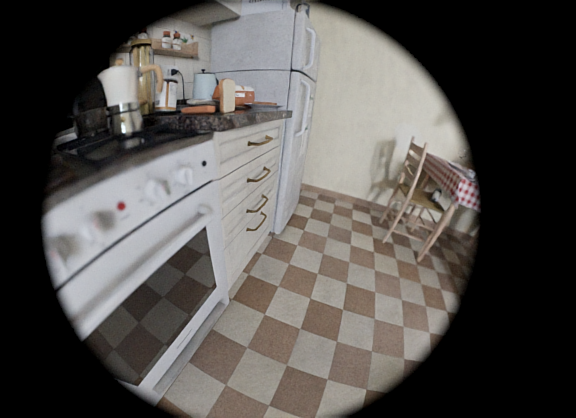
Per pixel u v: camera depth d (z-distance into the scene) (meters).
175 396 0.521
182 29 0.692
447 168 0.946
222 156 0.534
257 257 1.236
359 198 1.879
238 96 0.773
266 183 0.941
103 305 0.209
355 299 0.972
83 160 0.250
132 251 0.300
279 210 1.268
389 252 1.306
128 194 0.274
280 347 0.754
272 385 0.606
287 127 0.961
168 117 0.472
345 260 1.237
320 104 1.585
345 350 0.727
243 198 0.743
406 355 0.652
